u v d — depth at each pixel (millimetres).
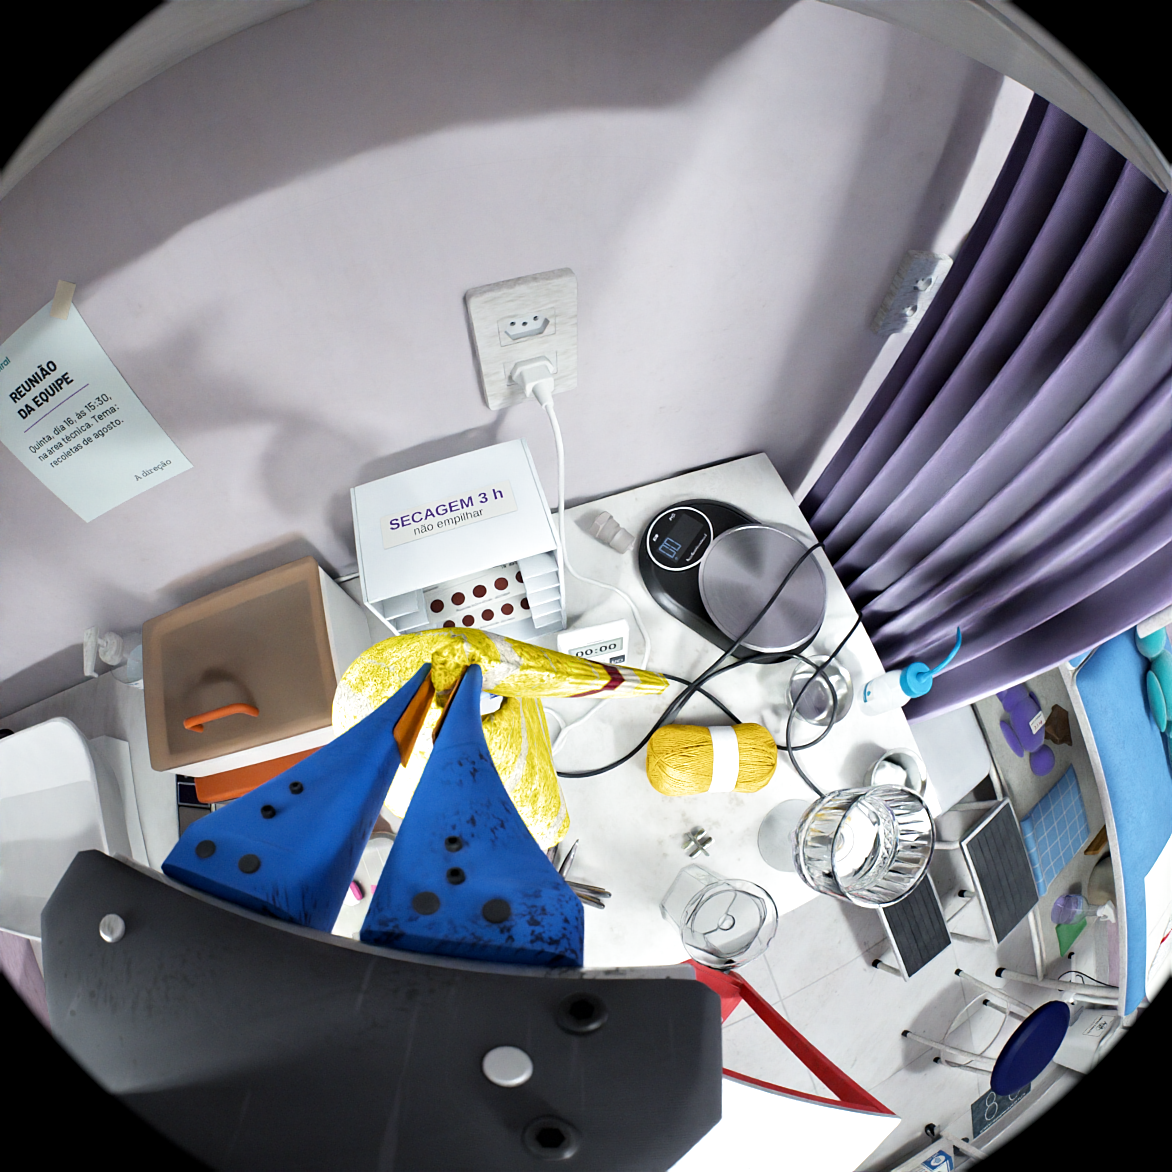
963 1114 644
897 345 560
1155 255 131
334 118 178
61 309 168
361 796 93
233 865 64
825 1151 258
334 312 299
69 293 164
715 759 452
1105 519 263
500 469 416
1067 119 131
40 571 325
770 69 211
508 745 179
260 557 498
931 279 435
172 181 157
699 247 356
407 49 156
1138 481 231
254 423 349
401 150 215
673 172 286
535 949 59
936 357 409
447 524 394
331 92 162
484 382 404
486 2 142
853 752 514
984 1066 753
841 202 334
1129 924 454
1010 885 806
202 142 147
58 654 444
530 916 64
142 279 197
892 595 606
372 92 173
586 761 514
